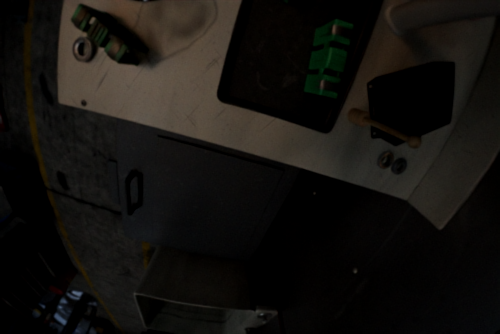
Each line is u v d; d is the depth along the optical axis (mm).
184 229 598
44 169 1150
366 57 183
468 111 209
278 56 179
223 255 694
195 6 151
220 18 159
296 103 206
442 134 240
